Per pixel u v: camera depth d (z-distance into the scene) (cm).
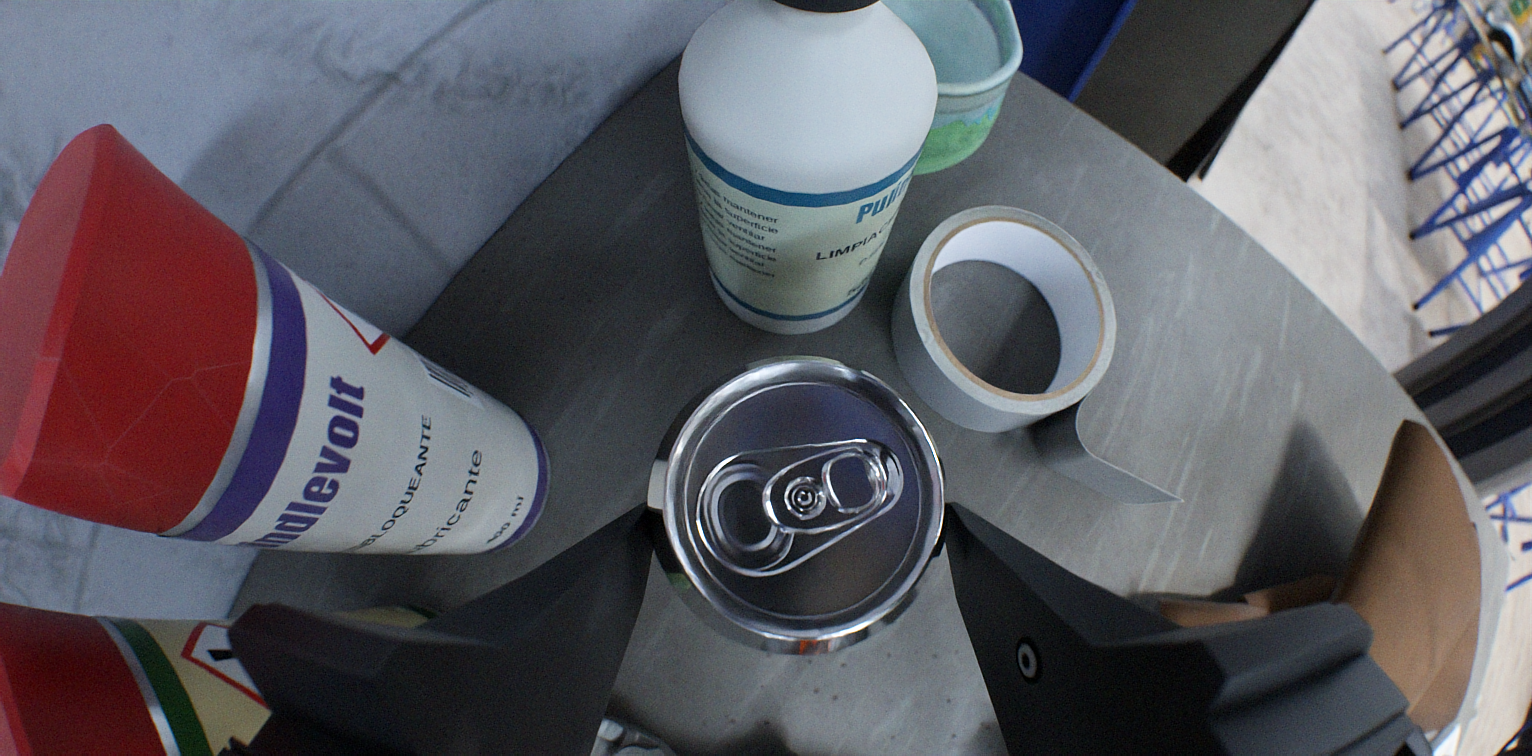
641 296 25.0
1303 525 23.0
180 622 7.8
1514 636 94.0
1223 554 22.5
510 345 23.9
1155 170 29.5
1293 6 73.2
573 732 7.9
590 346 24.1
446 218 23.2
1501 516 98.7
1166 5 93.8
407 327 24.6
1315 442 24.6
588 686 8.5
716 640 20.6
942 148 23.6
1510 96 87.0
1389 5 244.8
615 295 24.9
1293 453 24.3
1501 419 28.7
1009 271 26.5
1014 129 29.5
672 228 26.2
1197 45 96.1
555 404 23.2
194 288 5.7
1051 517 22.8
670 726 19.3
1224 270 27.7
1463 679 15.7
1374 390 26.0
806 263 18.0
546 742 7.1
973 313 25.7
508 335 24.0
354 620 5.4
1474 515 23.4
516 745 6.3
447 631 6.6
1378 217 151.8
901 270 26.1
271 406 7.5
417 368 13.6
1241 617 18.9
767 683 20.2
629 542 10.4
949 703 20.2
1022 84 30.8
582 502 22.0
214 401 6.2
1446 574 15.5
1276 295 27.5
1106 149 29.7
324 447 9.1
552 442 22.7
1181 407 24.8
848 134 13.1
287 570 19.6
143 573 12.9
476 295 24.6
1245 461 24.1
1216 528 22.9
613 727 18.1
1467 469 31.7
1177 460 23.9
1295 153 155.4
